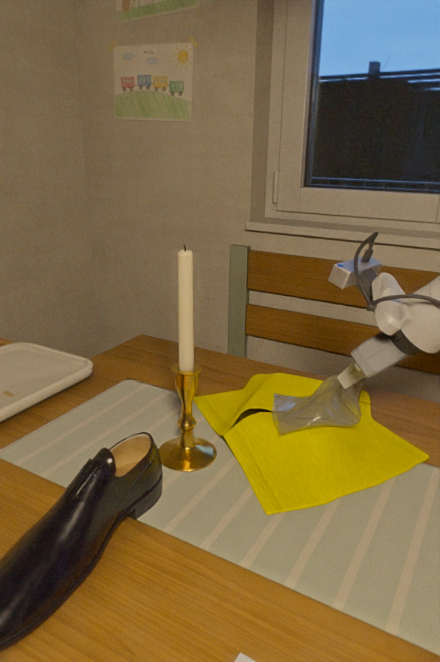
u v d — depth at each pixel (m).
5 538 0.584
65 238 1.749
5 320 1.596
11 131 1.492
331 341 1.467
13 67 1.459
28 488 0.669
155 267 1.744
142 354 1.106
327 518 0.622
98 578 0.532
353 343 1.435
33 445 0.762
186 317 0.664
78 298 1.857
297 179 1.486
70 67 1.634
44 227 1.662
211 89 1.453
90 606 0.499
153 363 1.061
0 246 1.531
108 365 1.048
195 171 1.557
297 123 1.438
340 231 1.357
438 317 0.581
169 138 1.568
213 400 0.899
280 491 0.664
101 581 0.528
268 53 1.424
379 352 0.627
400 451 0.756
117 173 1.707
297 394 0.842
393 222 1.406
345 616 0.493
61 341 1.823
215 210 1.562
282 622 0.485
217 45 1.406
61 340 1.822
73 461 0.725
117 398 0.908
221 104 1.451
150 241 1.722
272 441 0.721
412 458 0.738
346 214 1.445
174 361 1.073
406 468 0.715
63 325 1.817
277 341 1.588
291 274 1.468
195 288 1.686
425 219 1.345
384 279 0.620
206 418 0.839
